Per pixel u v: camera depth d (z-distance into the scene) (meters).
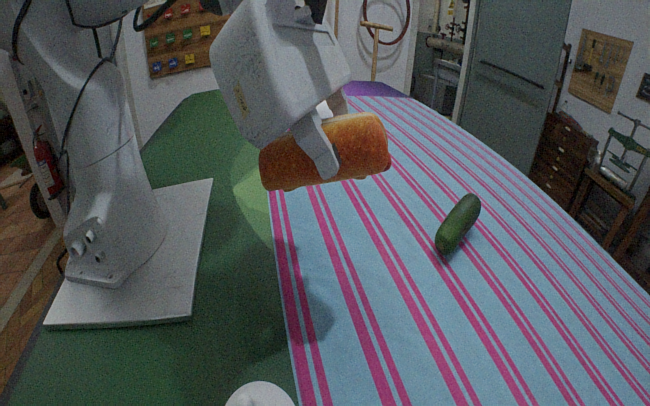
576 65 1.518
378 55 1.755
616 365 0.157
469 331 0.249
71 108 0.165
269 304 0.279
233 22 0.114
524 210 0.455
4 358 0.521
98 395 0.155
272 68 0.114
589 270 0.299
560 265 0.318
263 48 0.111
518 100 1.598
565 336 0.214
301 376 0.218
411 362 0.228
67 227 0.219
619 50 1.030
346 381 0.215
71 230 0.219
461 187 0.511
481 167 0.610
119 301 0.234
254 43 0.111
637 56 0.885
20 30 0.097
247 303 0.278
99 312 0.214
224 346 0.233
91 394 0.152
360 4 1.527
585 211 1.526
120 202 0.246
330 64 0.210
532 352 0.211
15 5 0.086
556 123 1.647
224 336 0.242
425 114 0.965
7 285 0.806
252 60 0.115
